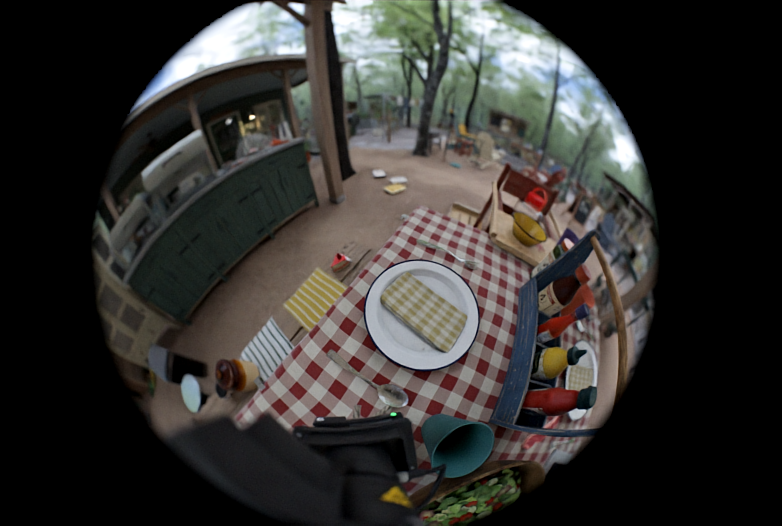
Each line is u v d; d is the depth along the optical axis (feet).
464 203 6.458
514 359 0.716
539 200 1.581
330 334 0.986
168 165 1.285
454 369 0.804
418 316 1.027
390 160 10.182
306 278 4.163
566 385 0.396
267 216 4.611
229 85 3.693
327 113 3.747
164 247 1.792
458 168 9.625
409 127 26.656
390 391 0.745
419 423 0.601
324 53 2.105
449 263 1.351
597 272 3.350
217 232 3.243
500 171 10.497
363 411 0.671
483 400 0.626
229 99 5.919
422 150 10.681
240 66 2.663
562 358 0.375
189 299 2.764
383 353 0.851
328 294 2.242
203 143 1.886
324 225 5.587
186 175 1.945
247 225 4.083
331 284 2.349
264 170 3.760
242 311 3.437
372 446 0.218
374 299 1.098
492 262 1.336
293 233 5.395
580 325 0.698
